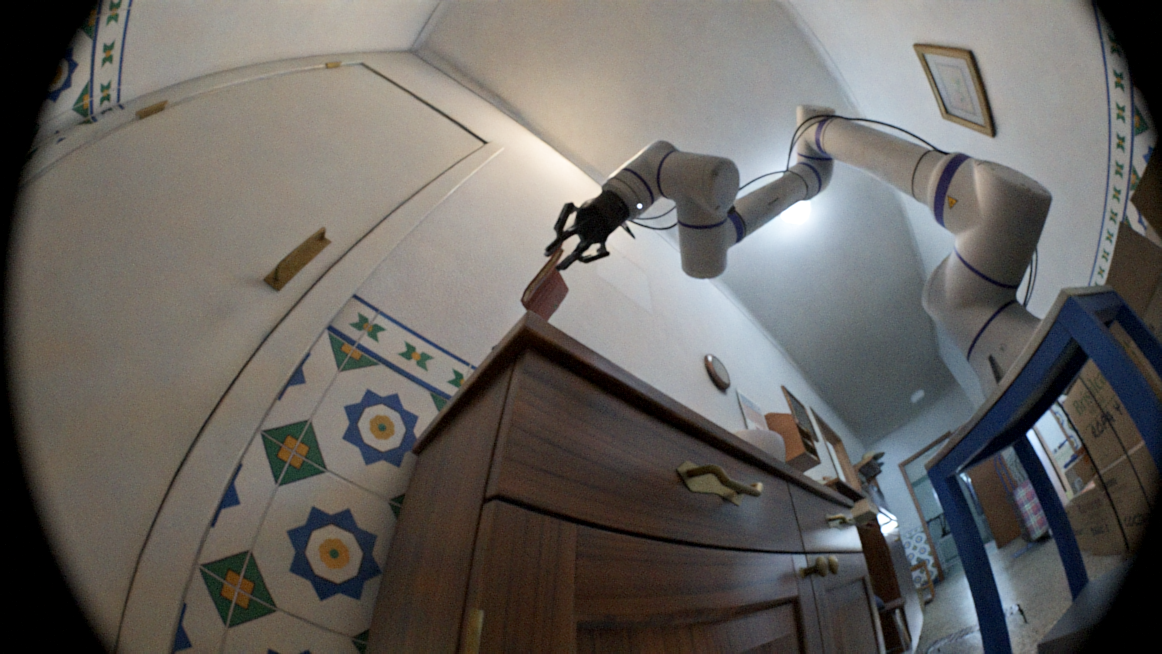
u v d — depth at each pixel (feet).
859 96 4.751
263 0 1.285
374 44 3.650
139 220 0.706
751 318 9.027
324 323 1.447
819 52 4.586
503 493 0.589
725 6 4.346
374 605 0.870
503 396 0.824
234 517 0.678
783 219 7.113
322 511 0.976
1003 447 1.039
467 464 0.782
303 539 0.846
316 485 1.022
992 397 0.849
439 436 1.218
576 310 3.262
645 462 0.916
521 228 3.502
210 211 1.138
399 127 3.067
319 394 1.257
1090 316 0.333
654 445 0.992
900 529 10.533
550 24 4.774
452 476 0.833
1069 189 1.108
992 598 0.497
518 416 0.732
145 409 0.549
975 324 1.152
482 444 0.768
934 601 4.770
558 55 5.179
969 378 7.398
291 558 0.762
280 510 0.845
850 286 8.245
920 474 16.497
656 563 0.700
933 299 1.503
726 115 5.786
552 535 0.593
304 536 0.857
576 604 0.515
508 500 0.605
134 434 0.463
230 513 0.673
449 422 1.188
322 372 1.324
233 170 1.351
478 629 0.371
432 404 1.685
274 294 1.321
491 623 0.402
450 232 2.667
